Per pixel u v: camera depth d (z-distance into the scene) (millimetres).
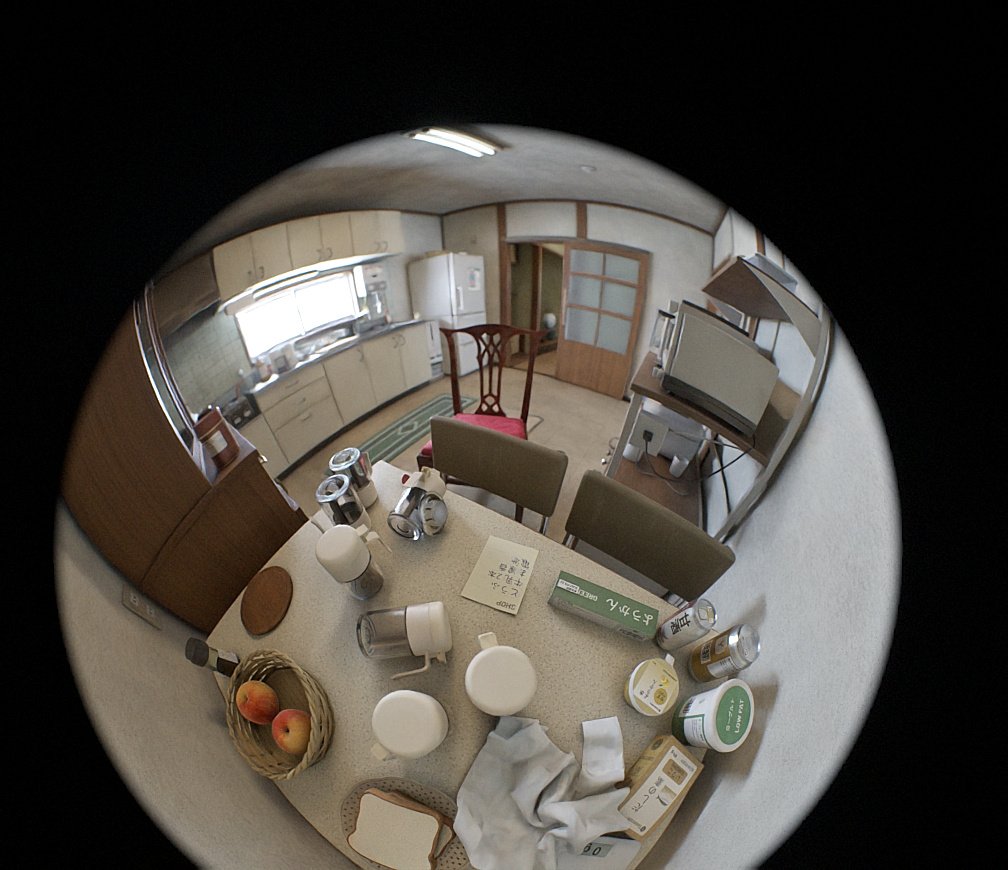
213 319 689
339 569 337
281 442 1658
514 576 446
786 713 121
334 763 266
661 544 438
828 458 130
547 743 264
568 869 144
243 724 244
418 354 2336
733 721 172
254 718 242
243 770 206
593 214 808
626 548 502
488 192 778
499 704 222
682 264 808
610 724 288
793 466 266
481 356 1102
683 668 324
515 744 261
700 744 196
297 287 1172
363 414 2315
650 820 159
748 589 384
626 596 412
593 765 255
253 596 423
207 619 426
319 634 392
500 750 266
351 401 2043
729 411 365
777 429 332
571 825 157
